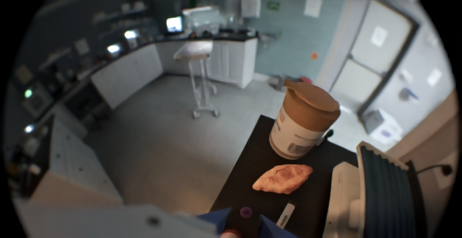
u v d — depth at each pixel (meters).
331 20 0.993
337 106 0.171
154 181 1.075
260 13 1.408
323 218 0.185
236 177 0.259
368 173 0.129
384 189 0.108
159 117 1.680
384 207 0.090
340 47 1.188
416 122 0.831
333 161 0.272
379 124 1.192
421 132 0.122
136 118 1.683
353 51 1.168
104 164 1.135
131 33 1.565
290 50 1.663
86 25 0.880
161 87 2.277
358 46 1.065
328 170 0.257
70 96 1.157
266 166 0.274
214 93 1.927
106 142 1.364
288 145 0.246
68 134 0.694
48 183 0.216
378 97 1.230
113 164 1.151
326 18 1.012
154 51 2.159
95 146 1.304
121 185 1.000
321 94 0.187
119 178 1.048
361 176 0.139
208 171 1.174
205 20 1.833
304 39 1.415
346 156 0.278
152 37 2.315
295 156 0.264
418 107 0.706
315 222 0.183
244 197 0.230
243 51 1.532
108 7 1.024
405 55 0.544
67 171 0.383
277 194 0.231
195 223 0.057
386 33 0.632
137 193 0.973
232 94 2.018
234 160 1.253
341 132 1.486
